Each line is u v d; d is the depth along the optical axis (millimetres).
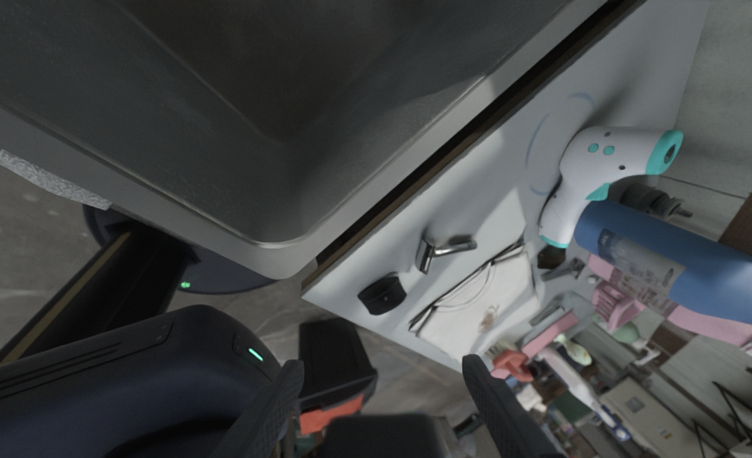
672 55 271
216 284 817
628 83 270
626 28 229
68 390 201
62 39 180
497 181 279
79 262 851
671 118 338
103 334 243
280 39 368
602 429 3219
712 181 365
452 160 251
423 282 334
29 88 133
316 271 278
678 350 762
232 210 212
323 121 398
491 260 353
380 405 2654
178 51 336
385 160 215
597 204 366
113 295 451
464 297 388
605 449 3331
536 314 576
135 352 222
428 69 272
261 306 1264
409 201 252
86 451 233
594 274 572
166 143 199
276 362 365
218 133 293
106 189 150
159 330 238
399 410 2979
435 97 226
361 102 341
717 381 710
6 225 727
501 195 295
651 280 329
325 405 1089
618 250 339
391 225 256
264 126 422
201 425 278
